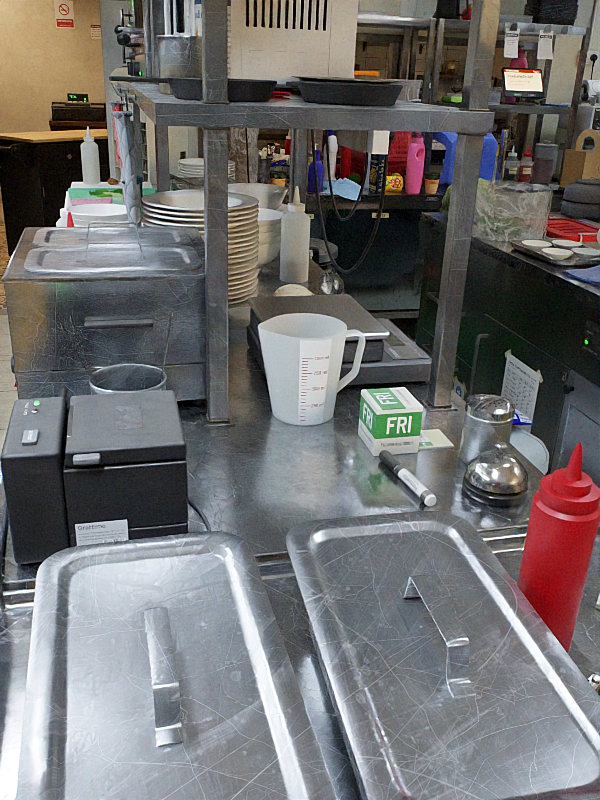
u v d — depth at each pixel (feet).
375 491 3.287
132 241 3.895
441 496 3.268
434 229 9.941
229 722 1.577
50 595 1.905
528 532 2.127
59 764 1.467
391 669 1.735
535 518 2.079
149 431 2.713
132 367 3.506
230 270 5.217
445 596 1.986
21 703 2.005
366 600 1.959
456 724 1.594
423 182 13.804
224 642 1.796
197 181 9.989
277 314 4.513
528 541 2.125
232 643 1.794
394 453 3.605
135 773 1.455
